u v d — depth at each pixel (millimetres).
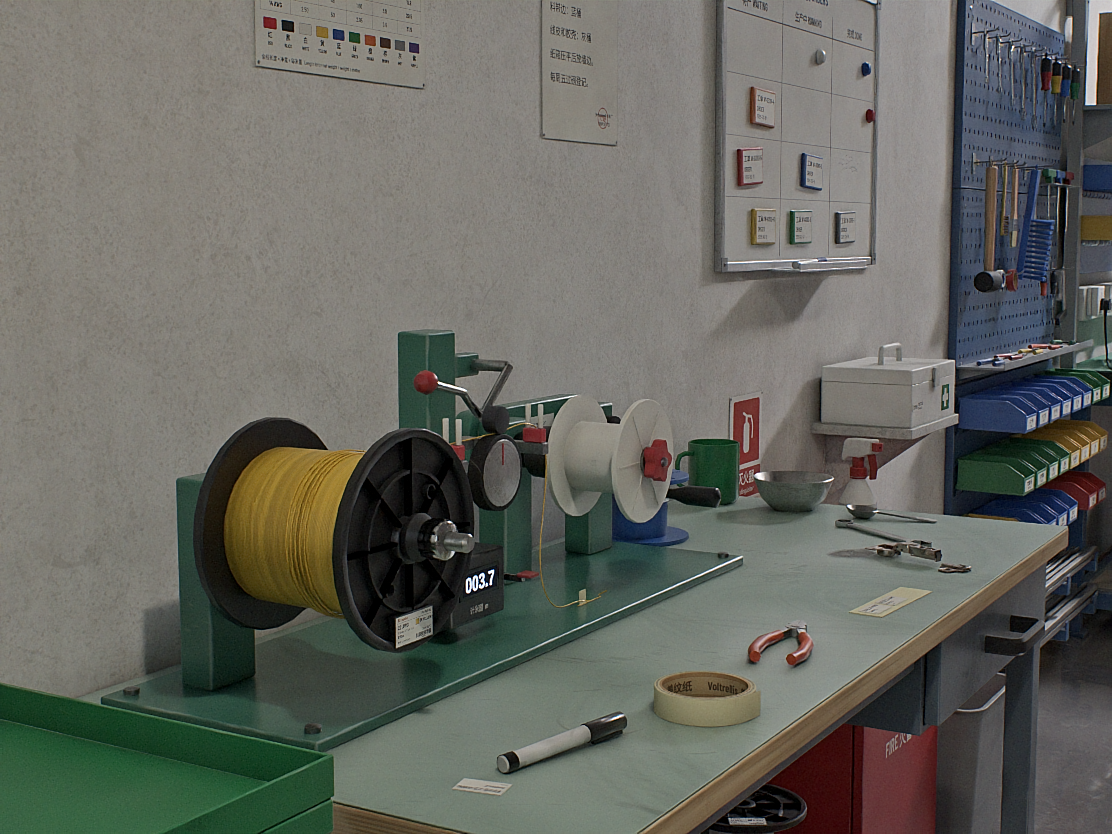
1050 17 4390
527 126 2032
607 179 2225
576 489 1762
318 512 1262
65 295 1383
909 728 1768
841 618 1700
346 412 1738
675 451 2467
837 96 2966
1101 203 4925
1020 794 2249
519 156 2019
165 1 1467
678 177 2421
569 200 2136
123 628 1466
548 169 2084
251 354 1598
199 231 1523
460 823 1109
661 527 2128
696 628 1658
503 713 1364
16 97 1325
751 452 2725
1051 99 4364
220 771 930
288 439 1376
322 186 1680
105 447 1433
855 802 2559
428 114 1841
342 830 1153
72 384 1395
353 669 1461
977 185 3775
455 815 1125
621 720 1293
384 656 1506
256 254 1596
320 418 1699
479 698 1409
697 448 2408
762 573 1926
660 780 1196
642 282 2337
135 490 1469
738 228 2605
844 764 2559
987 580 1885
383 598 1263
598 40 2177
